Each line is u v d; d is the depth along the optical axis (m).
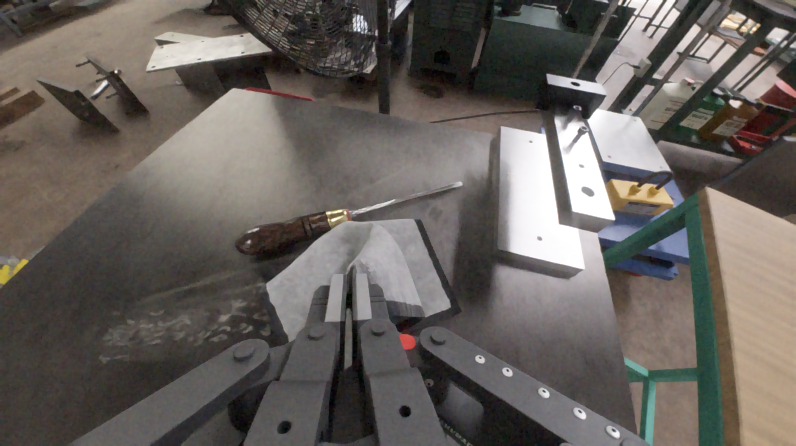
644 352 0.877
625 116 1.117
